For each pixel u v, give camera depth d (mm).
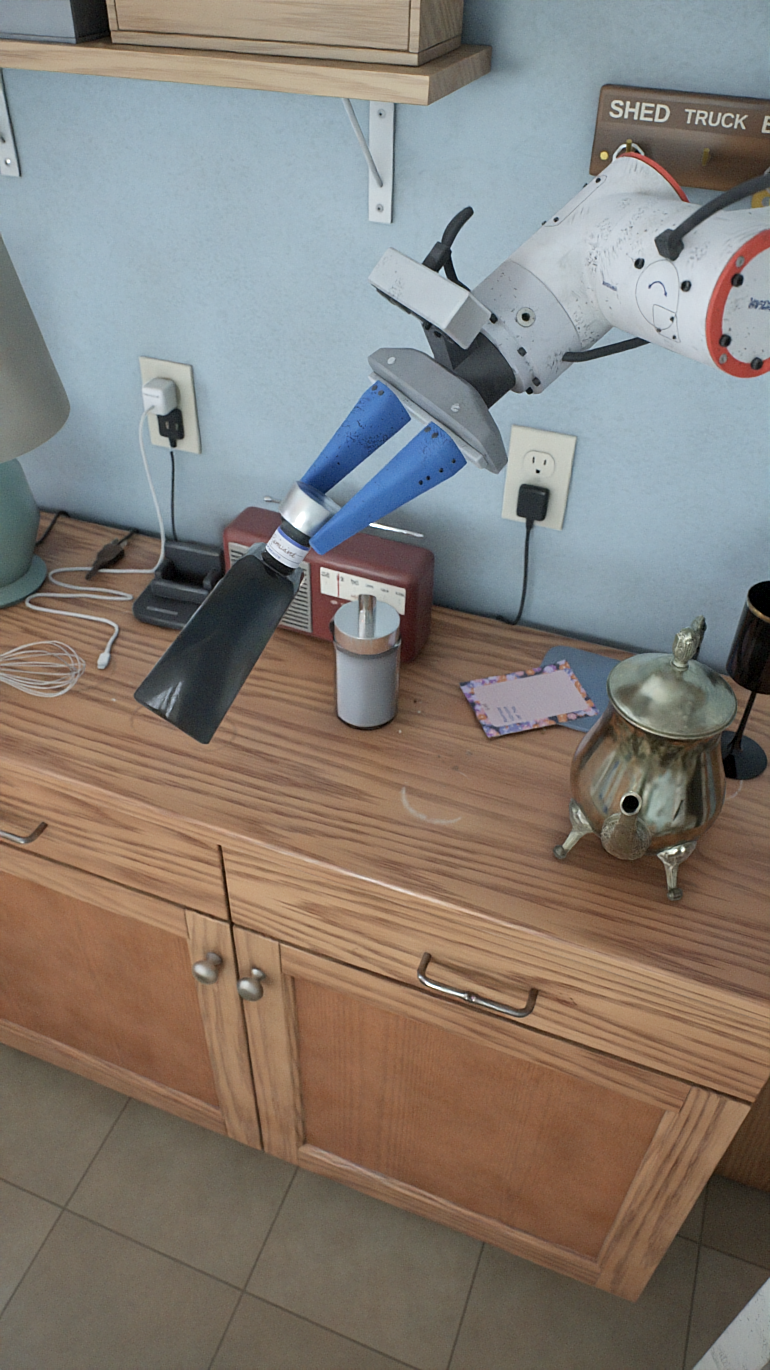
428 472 606
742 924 853
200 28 768
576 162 860
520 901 867
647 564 1082
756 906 868
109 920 1171
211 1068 1331
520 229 912
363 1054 1146
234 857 969
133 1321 1350
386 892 886
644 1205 1106
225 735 1021
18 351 991
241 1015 1179
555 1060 985
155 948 1172
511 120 858
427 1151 1246
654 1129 1016
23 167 1059
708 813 826
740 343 528
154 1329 1344
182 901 1060
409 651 1091
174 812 939
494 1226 1300
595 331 616
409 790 967
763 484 978
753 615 877
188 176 998
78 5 787
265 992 1119
